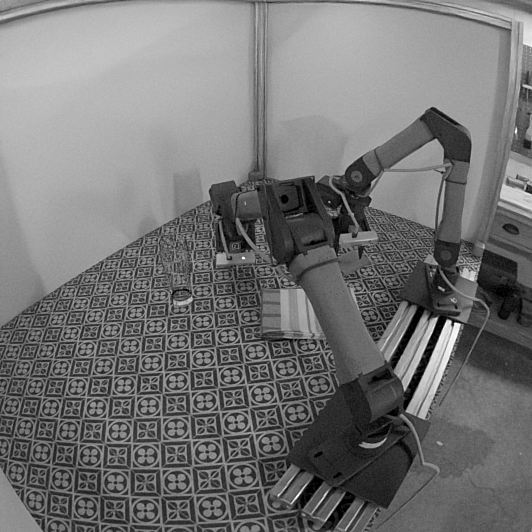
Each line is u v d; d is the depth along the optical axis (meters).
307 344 0.784
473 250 1.075
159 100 0.992
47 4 0.520
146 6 0.785
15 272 0.780
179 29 0.921
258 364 0.737
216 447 0.576
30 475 0.463
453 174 0.684
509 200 1.485
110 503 0.459
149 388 0.674
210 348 0.770
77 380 0.670
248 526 0.453
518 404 1.544
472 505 1.127
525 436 1.366
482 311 1.864
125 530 0.421
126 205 1.046
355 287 0.945
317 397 0.669
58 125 0.750
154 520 0.447
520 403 1.547
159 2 0.811
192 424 0.613
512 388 1.642
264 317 0.823
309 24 1.086
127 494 0.480
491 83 0.840
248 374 0.715
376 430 0.480
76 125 0.796
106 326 0.810
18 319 0.803
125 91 0.878
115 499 0.467
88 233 0.960
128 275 0.975
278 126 1.392
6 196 0.694
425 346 0.716
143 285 0.941
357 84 1.118
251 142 1.442
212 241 1.121
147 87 0.934
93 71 0.764
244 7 1.084
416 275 0.910
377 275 0.987
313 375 0.714
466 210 1.104
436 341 0.779
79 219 0.917
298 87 1.253
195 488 0.506
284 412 0.642
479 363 1.824
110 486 0.487
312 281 0.517
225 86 1.195
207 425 0.613
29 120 0.672
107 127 0.882
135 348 0.759
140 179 1.055
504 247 2.093
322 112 1.253
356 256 1.033
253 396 0.671
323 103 1.231
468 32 0.793
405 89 1.029
